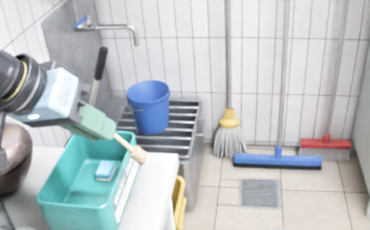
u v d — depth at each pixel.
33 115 0.439
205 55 1.903
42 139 1.400
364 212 1.707
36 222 0.623
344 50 1.782
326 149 2.002
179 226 1.296
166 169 0.716
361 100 1.845
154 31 1.871
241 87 1.973
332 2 1.669
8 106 0.403
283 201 1.806
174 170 0.721
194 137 1.768
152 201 0.652
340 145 1.955
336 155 2.030
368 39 1.734
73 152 0.693
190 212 1.790
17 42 1.222
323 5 1.683
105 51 1.228
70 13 1.579
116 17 1.857
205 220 1.745
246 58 1.880
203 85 1.997
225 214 1.767
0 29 1.127
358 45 1.759
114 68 2.017
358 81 1.858
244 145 2.042
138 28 1.874
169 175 0.702
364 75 1.800
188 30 1.844
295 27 1.759
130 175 0.659
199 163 1.952
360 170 1.934
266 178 1.942
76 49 1.651
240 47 1.853
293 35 1.781
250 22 1.778
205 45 1.874
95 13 1.839
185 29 1.843
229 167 2.028
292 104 1.983
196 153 1.833
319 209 1.747
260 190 1.875
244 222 1.720
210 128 2.140
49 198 0.606
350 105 1.937
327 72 1.857
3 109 0.408
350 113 1.962
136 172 0.695
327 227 1.658
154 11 1.814
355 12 1.676
